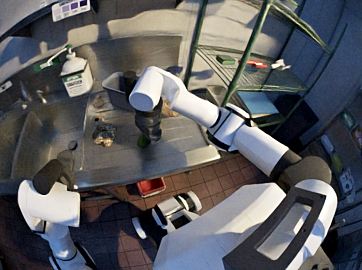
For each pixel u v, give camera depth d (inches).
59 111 26.16
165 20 24.04
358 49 18.37
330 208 2.56
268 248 2.64
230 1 22.26
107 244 35.22
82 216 38.69
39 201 4.81
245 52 17.07
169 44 28.58
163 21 24.12
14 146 23.47
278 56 40.12
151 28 24.74
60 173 7.85
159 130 19.54
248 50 16.57
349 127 30.41
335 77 39.82
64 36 17.46
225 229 6.20
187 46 31.20
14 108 20.06
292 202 3.15
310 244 2.08
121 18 20.45
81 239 33.24
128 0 17.63
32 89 20.84
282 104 60.74
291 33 30.86
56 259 5.93
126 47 25.70
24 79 17.39
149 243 38.89
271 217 3.00
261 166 12.36
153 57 30.20
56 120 27.55
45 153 25.87
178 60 34.11
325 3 16.19
